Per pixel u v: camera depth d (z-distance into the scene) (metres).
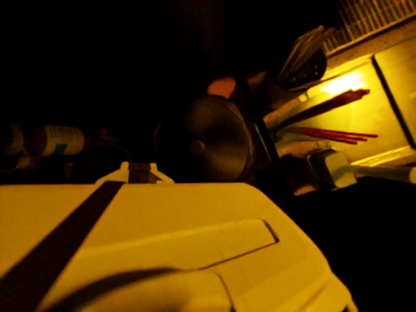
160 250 0.050
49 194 0.057
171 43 0.433
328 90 0.383
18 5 0.256
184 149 0.248
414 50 0.336
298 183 0.408
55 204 0.053
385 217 1.106
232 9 0.403
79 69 0.425
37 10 0.272
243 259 0.053
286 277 0.051
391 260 1.012
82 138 0.519
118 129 0.526
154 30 0.398
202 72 0.419
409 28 0.345
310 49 0.246
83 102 0.537
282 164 0.416
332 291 0.064
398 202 1.087
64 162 0.585
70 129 0.490
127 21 0.350
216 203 0.082
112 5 0.308
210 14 0.245
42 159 0.505
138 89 0.502
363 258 1.116
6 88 0.360
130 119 0.514
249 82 0.425
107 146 0.299
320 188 0.310
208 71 0.373
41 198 0.054
